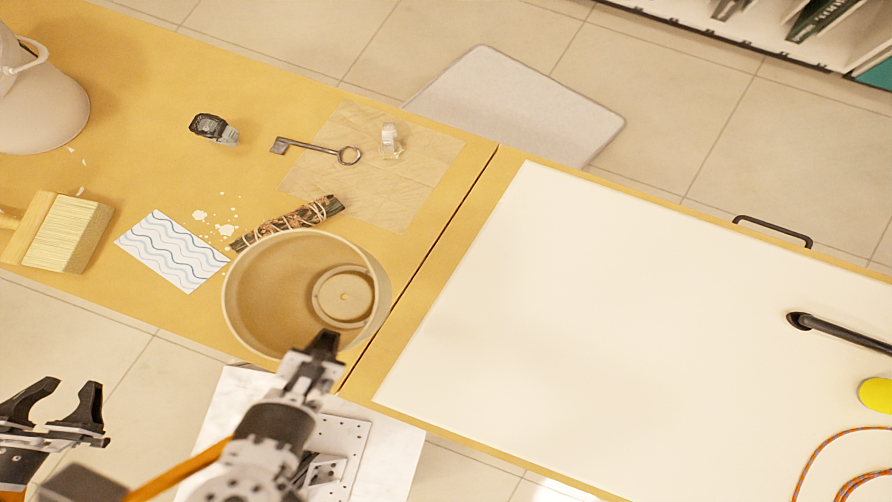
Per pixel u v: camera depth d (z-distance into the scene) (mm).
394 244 794
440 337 768
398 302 778
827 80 1697
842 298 774
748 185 1634
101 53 854
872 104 1681
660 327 768
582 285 780
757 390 751
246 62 850
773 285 779
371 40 1733
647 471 732
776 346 762
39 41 858
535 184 809
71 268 761
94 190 812
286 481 361
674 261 786
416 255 790
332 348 449
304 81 843
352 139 823
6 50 662
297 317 563
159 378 1539
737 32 1623
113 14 867
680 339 765
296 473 898
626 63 1713
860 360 758
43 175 817
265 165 818
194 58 852
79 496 301
